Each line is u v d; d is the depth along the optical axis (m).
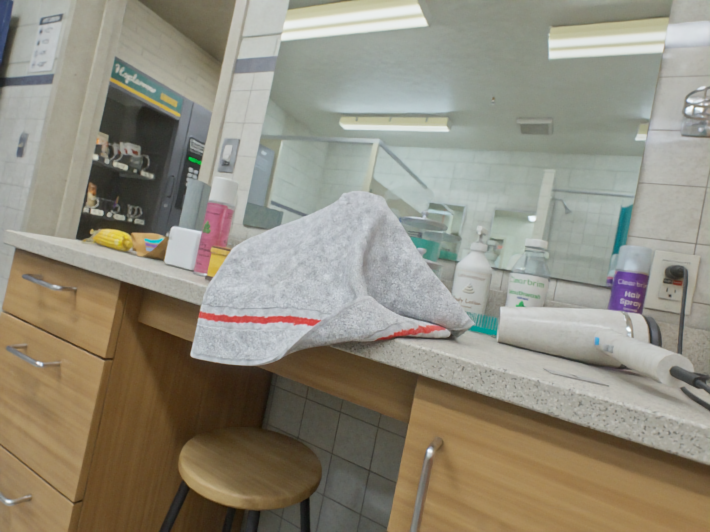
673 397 0.461
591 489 0.389
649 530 0.367
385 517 1.004
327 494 1.081
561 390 0.391
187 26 3.360
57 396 0.787
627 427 0.365
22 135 2.025
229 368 1.029
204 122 2.888
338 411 1.093
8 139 2.097
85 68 2.007
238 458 0.850
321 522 1.079
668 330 0.781
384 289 0.568
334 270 0.558
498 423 0.432
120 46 3.070
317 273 0.558
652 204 0.831
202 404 0.967
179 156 2.757
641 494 0.372
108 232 1.001
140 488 0.851
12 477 0.825
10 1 2.110
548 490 0.405
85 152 2.057
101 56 2.047
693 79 0.824
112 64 2.114
